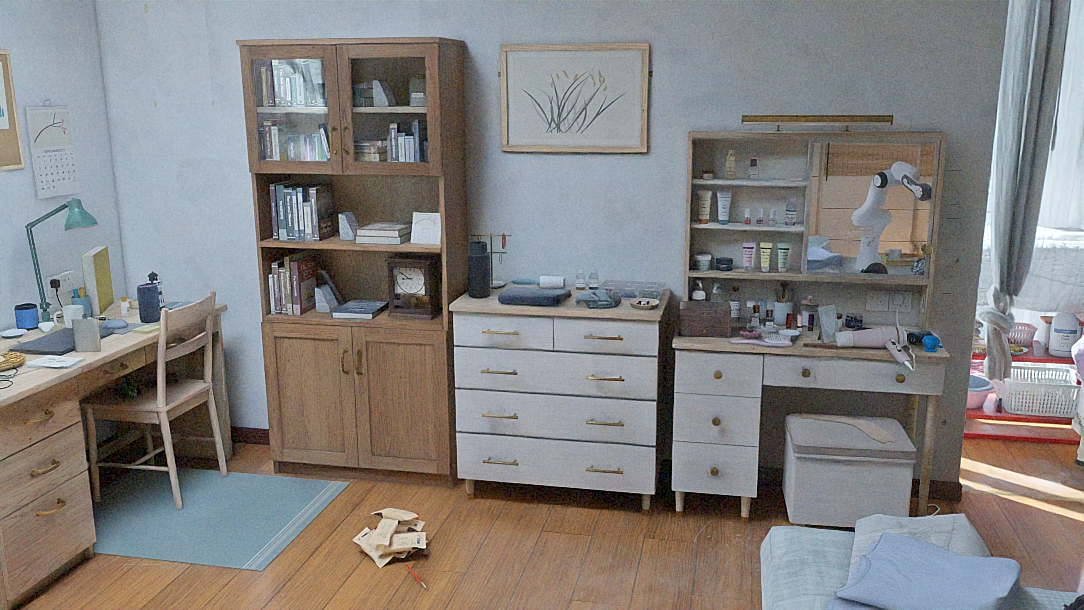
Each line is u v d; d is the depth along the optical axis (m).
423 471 4.011
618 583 3.253
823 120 3.467
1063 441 4.469
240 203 4.286
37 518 3.152
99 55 4.255
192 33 4.148
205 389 4.010
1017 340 4.628
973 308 3.712
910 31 3.536
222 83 4.172
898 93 3.594
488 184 4.018
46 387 3.125
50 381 3.142
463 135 3.958
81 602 3.157
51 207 3.998
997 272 3.786
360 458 4.062
